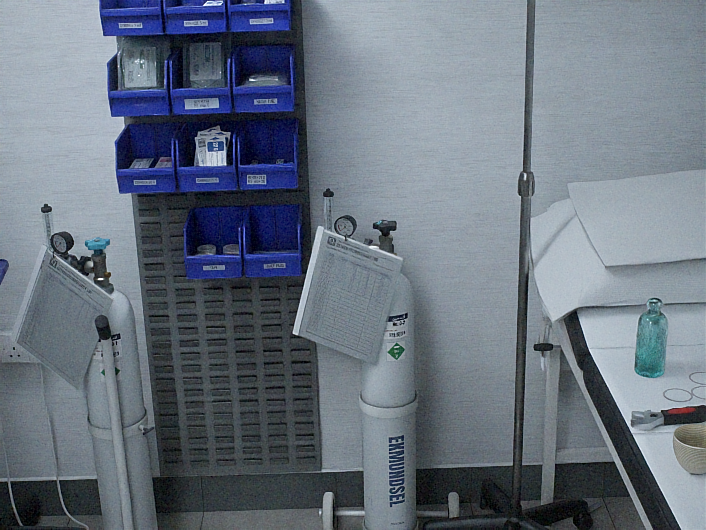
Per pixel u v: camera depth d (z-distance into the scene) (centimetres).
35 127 281.7
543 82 280.7
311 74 278.6
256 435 314.5
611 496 324.1
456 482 321.1
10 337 275.5
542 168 288.7
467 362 308.1
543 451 304.8
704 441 197.4
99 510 321.7
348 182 288.9
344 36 275.4
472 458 319.1
